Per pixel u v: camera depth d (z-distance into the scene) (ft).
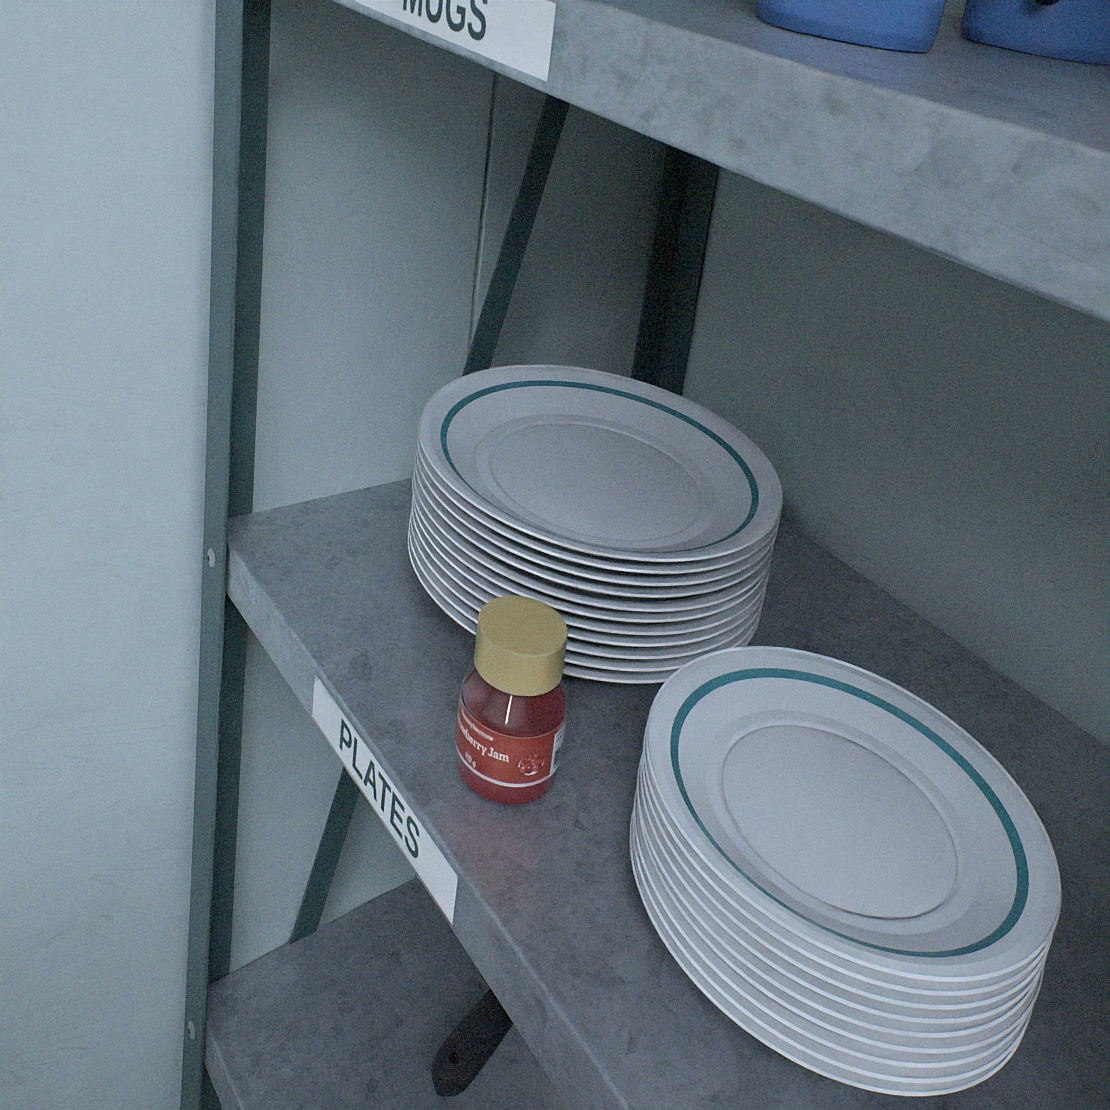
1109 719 2.406
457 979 3.086
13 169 2.189
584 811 1.937
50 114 2.201
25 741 2.573
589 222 3.204
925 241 1.010
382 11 1.724
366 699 2.091
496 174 2.936
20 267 2.251
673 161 3.147
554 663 1.864
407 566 2.506
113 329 2.406
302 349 2.719
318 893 3.105
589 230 3.214
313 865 3.065
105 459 2.484
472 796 1.921
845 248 2.813
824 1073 1.509
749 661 1.994
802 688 1.986
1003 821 1.765
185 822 2.931
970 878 1.683
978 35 1.781
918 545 2.727
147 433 2.528
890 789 1.831
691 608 2.126
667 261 3.258
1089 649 2.423
